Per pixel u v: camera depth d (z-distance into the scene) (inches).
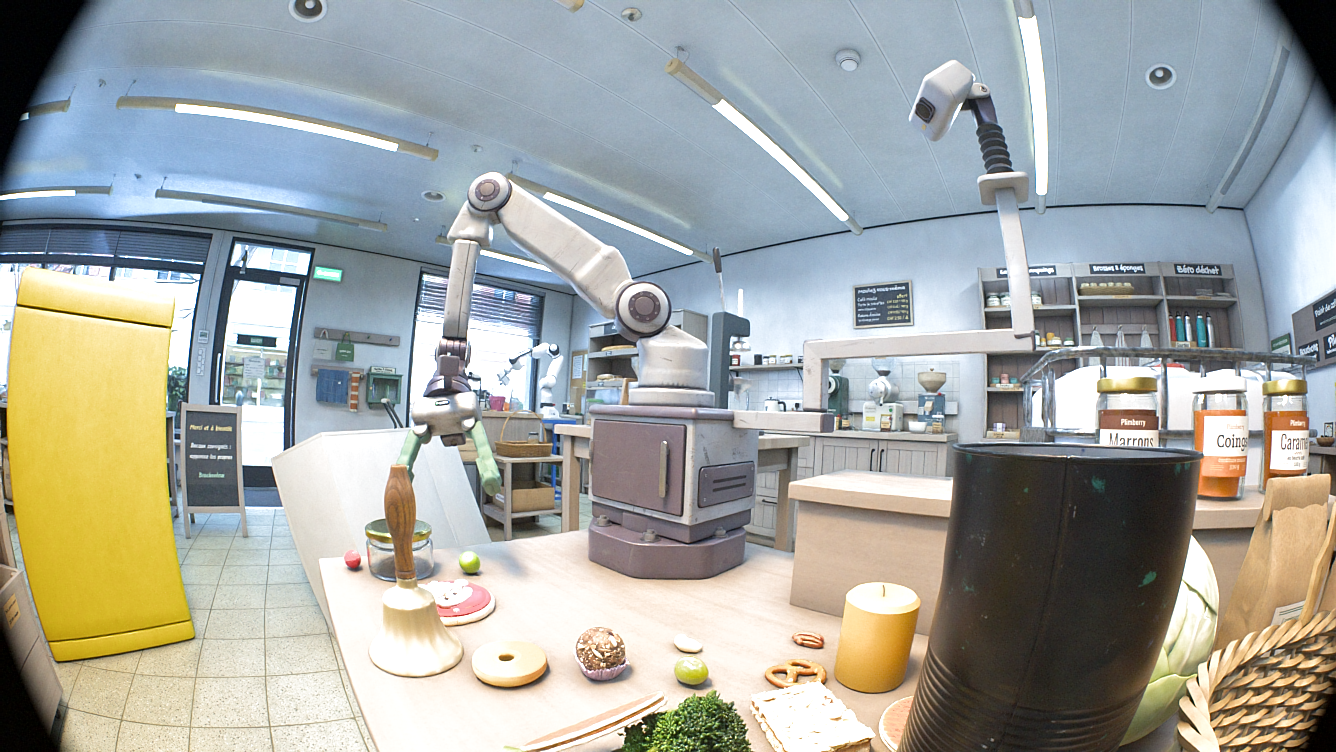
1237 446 6.46
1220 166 35.30
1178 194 55.22
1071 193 79.13
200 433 67.32
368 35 45.70
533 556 22.67
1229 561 5.67
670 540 21.64
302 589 59.89
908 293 120.74
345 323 147.72
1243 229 41.62
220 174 68.10
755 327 158.17
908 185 99.19
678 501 21.03
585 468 197.66
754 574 21.84
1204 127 30.17
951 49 49.41
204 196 67.98
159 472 30.25
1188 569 4.46
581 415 213.27
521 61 62.21
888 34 50.49
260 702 27.50
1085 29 30.93
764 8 50.00
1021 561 3.66
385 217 122.81
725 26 55.00
